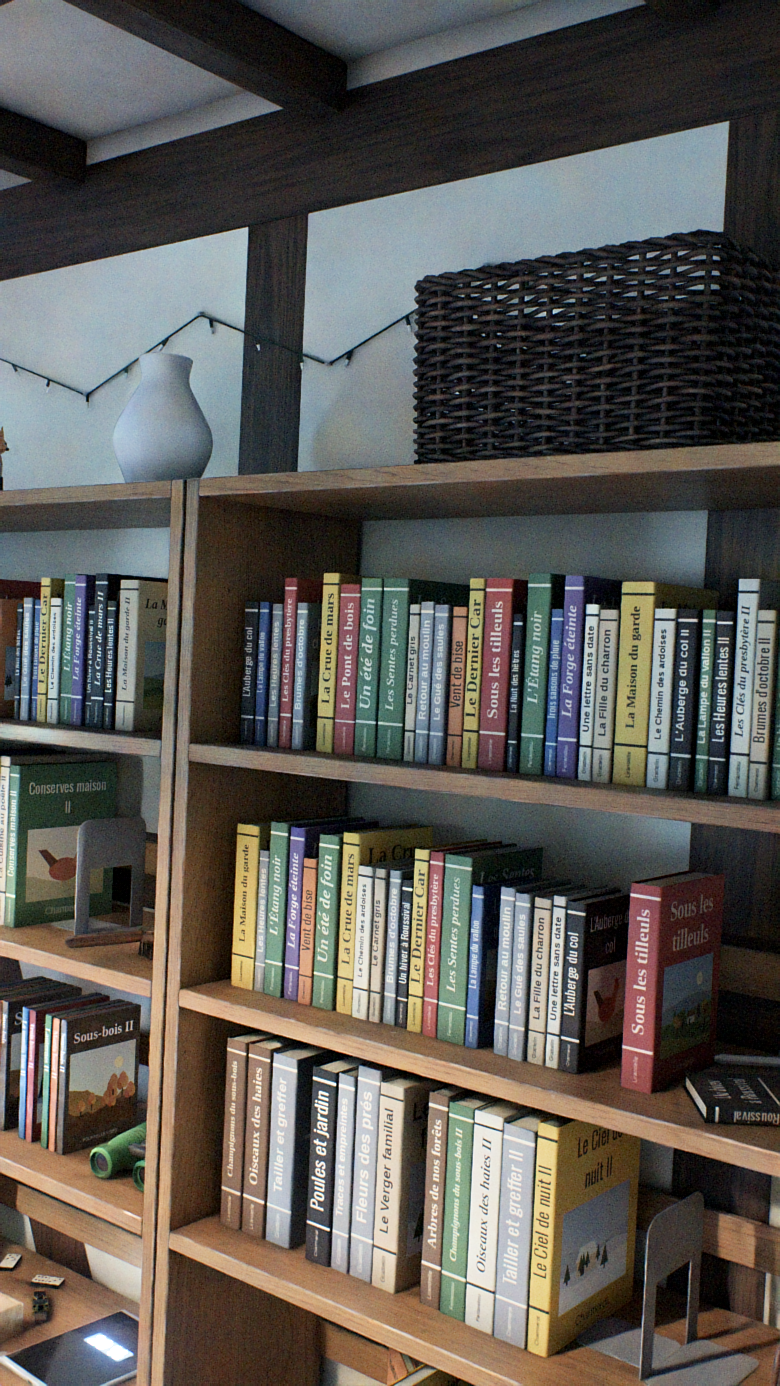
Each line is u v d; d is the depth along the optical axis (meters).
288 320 1.998
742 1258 1.535
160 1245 1.709
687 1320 1.469
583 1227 1.475
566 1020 1.418
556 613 1.428
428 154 1.838
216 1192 1.760
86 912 1.963
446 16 1.780
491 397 1.417
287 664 1.662
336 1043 1.528
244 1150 1.708
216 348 2.092
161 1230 1.707
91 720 1.888
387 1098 1.564
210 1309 1.764
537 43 1.731
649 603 1.358
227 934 1.748
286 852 1.659
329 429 1.950
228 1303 1.789
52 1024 1.945
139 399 1.867
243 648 1.740
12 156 2.176
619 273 1.319
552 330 1.375
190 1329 1.738
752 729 1.287
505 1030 1.464
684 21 1.605
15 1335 2.061
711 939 1.443
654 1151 1.632
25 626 1.980
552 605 1.436
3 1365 1.976
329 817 1.757
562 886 1.521
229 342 2.075
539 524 1.731
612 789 1.317
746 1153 1.226
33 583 2.115
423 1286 1.538
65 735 1.824
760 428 1.368
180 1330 1.725
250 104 2.047
